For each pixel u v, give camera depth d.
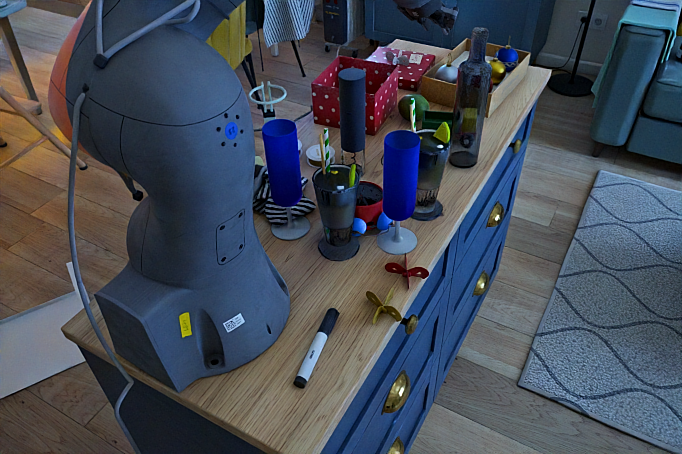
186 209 0.611
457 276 1.273
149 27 0.551
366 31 3.327
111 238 2.269
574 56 3.208
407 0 1.034
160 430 0.948
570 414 1.637
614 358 1.769
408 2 1.042
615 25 3.005
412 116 0.914
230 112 0.577
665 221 2.246
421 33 3.165
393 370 1.005
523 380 1.713
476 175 1.110
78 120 0.562
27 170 2.645
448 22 1.161
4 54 3.638
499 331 1.869
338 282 0.904
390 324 0.838
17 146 2.805
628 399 1.656
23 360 1.827
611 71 2.286
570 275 2.034
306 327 0.838
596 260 2.088
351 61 1.302
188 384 0.764
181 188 0.587
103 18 0.575
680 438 1.562
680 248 2.129
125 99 0.538
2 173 2.632
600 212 2.290
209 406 0.743
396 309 0.829
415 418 1.432
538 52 3.121
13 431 1.645
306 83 3.225
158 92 0.535
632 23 2.175
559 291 1.978
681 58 2.304
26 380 1.769
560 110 2.925
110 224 2.334
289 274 0.921
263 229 1.006
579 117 2.868
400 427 1.244
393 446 1.221
